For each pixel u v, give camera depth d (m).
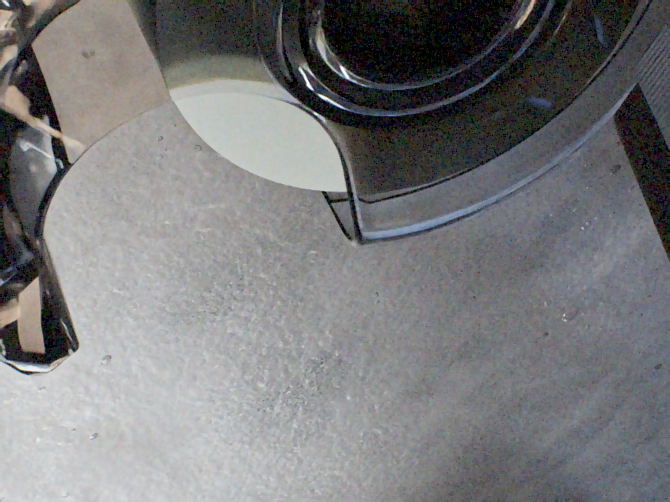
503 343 0.236
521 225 0.219
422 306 0.224
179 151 0.188
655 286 0.240
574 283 0.232
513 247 0.222
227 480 0.236
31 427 0.213
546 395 0.250
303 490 0.245
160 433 0.223
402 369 0.232
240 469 0.236
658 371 0.257
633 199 0.223
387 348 0.227
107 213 0.191
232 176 0.194
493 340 0.235
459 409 0.244
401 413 0.240
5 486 0.220
